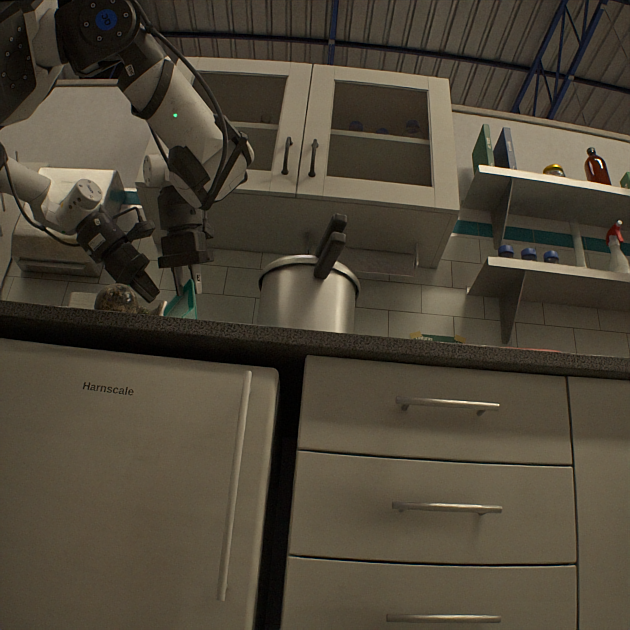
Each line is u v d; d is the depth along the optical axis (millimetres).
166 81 786
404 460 880
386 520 835
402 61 7036
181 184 874
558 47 6436
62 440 846
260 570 851
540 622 767
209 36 6742
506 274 1617
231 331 933
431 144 1627
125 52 757
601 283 1609
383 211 1544
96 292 1685
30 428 851
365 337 940
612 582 794
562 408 930
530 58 6656
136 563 770
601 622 765
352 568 800
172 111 805
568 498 858
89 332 956
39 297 1667
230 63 1749
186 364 918
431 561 809
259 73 1731
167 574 766
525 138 2081
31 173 1056
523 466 881
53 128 1997
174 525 800
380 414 912
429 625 764
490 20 6227
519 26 6203
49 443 842
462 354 935
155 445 854
